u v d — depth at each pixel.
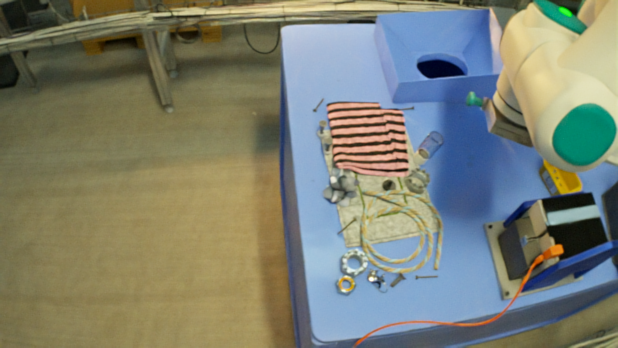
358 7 1.555
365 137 0.961
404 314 0.785
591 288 0.847
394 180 0.929
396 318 0.780
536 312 1.100
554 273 0.698
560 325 1.637
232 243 1.752
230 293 1.644
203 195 1.851
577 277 0.812
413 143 0.987
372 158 0.933
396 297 0.802
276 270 1.709
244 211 1.830
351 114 0.993
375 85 1.067
